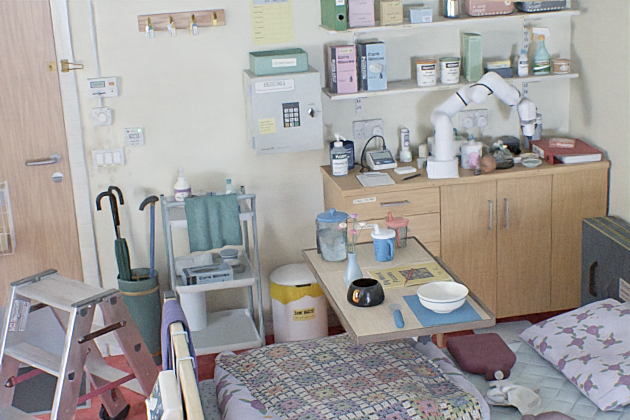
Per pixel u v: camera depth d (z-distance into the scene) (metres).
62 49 4.949
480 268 5.163
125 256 5.106
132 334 4.177
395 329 3.151
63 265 5.247
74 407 4.022
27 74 4.964
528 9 5.162
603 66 5.123
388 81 5.319
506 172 5.043
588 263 5.085
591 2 5.172
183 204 4.744
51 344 5.344
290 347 3.546
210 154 5.241
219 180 5.286
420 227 5.041
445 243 5.090
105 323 5.372
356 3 5.005
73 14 4.931
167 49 5.060
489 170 5.037
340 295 3.430
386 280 3.512
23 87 4.976
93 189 5.173
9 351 4.196
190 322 5.255
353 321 3.224
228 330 5.253
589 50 5.250
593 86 5.250
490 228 5.074
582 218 5.200
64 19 4.914
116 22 4.979
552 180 5.112
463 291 3.277
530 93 5.487
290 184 5.364
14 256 5.186
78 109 5.038
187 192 5.082
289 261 5.477
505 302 5.241
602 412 3.308
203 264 5.166
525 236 5.164
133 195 5.220
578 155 5.136
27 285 4.246
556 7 5.193
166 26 5.014
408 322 3.195
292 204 5.396
